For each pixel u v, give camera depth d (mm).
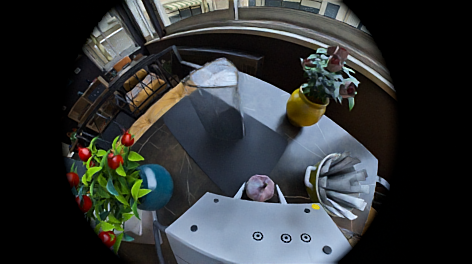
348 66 259
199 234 50
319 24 263
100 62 990
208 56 682
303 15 276
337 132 218
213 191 197
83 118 1031
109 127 1500
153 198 128
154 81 995
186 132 274
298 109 188
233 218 69
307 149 213
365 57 191
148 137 287
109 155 69
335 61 84
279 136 237
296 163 202
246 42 531
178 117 306
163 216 171
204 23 617
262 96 311
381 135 266
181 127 285
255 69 546
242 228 58
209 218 68
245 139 244
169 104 761
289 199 168
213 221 65
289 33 359
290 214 65
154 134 290
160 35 952
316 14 234
